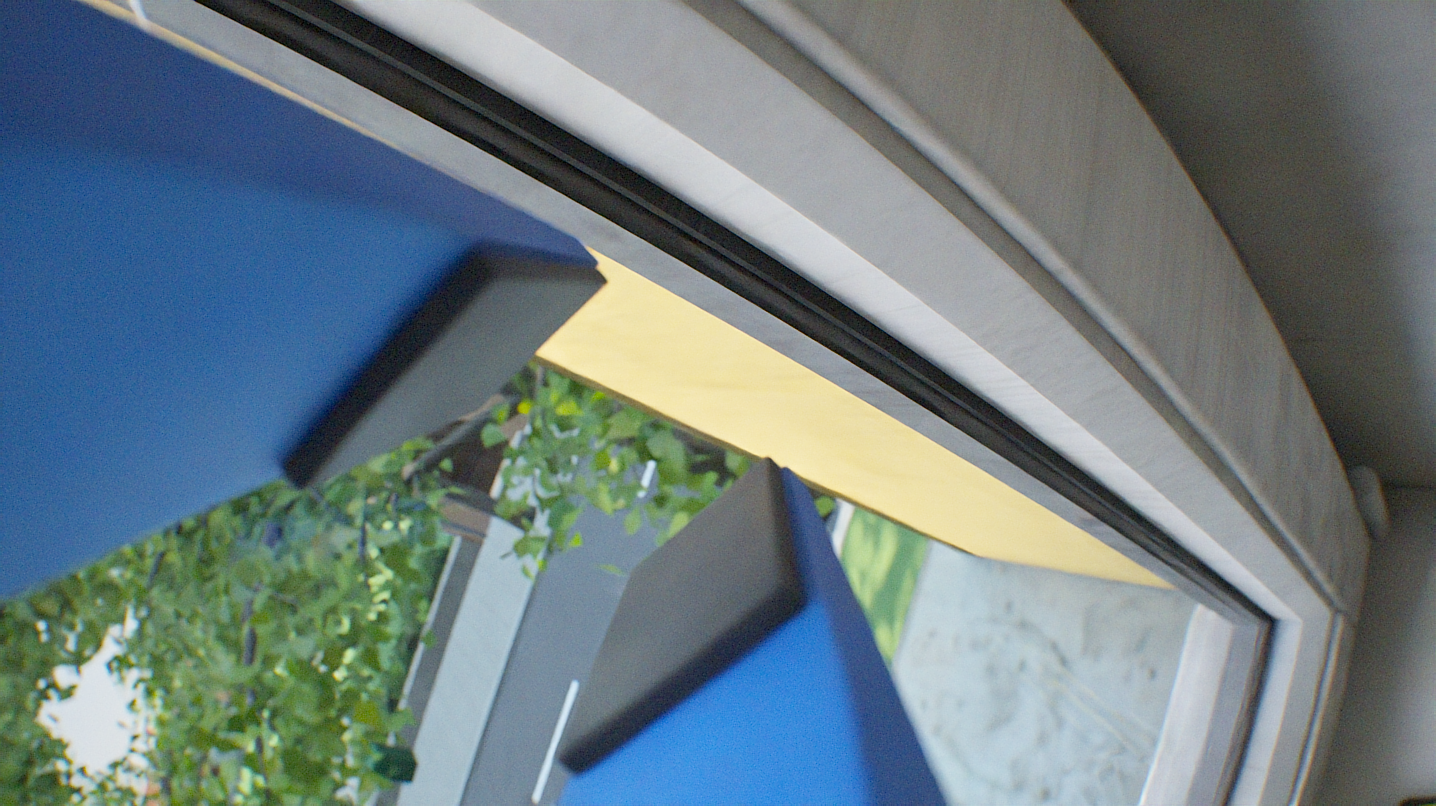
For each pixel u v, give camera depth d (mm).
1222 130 175
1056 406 135
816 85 84
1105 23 160
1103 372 125
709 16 76
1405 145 142
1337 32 126
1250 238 213
